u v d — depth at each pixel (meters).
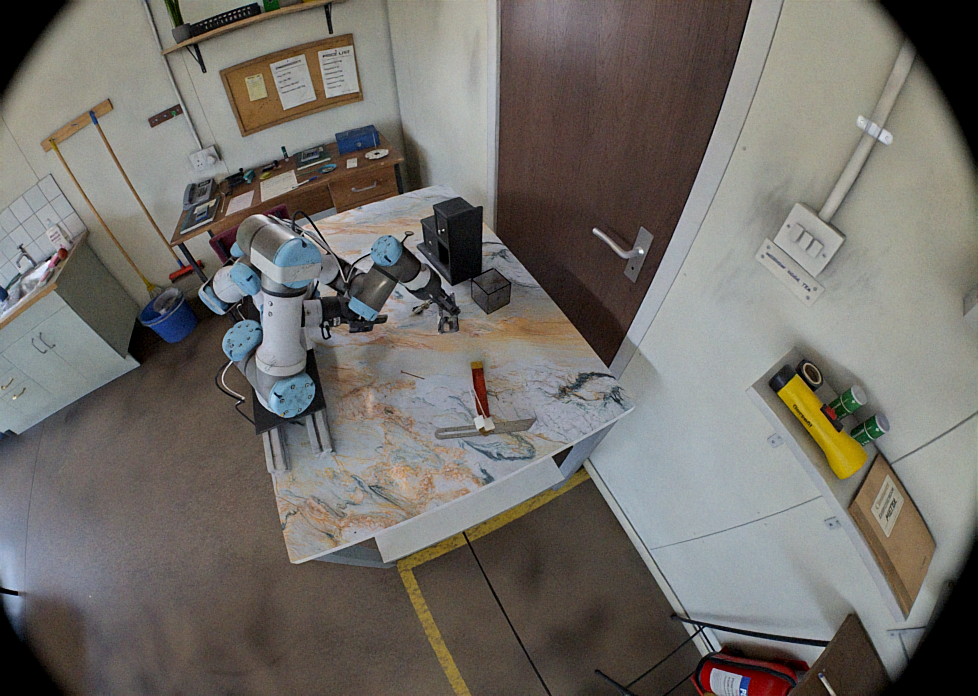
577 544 1.271
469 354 0.859
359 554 0.851
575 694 0.911
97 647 0.792
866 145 0.231
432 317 0.933
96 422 1.563
